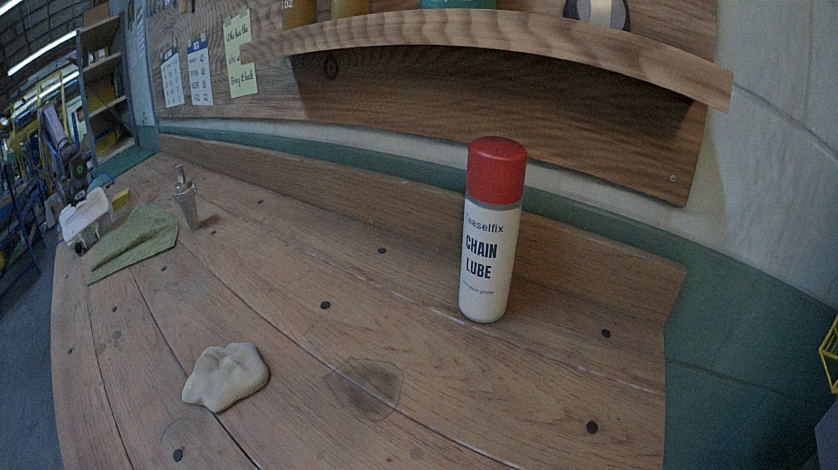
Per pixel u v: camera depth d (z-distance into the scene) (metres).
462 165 0.499
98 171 1.220
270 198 0.704
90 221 0.528
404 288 0.467
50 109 0.393
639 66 0.209
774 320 0.285
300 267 0.502
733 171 0.276
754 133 0.237
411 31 0.301
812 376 0.233
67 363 0.259
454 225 0.506
